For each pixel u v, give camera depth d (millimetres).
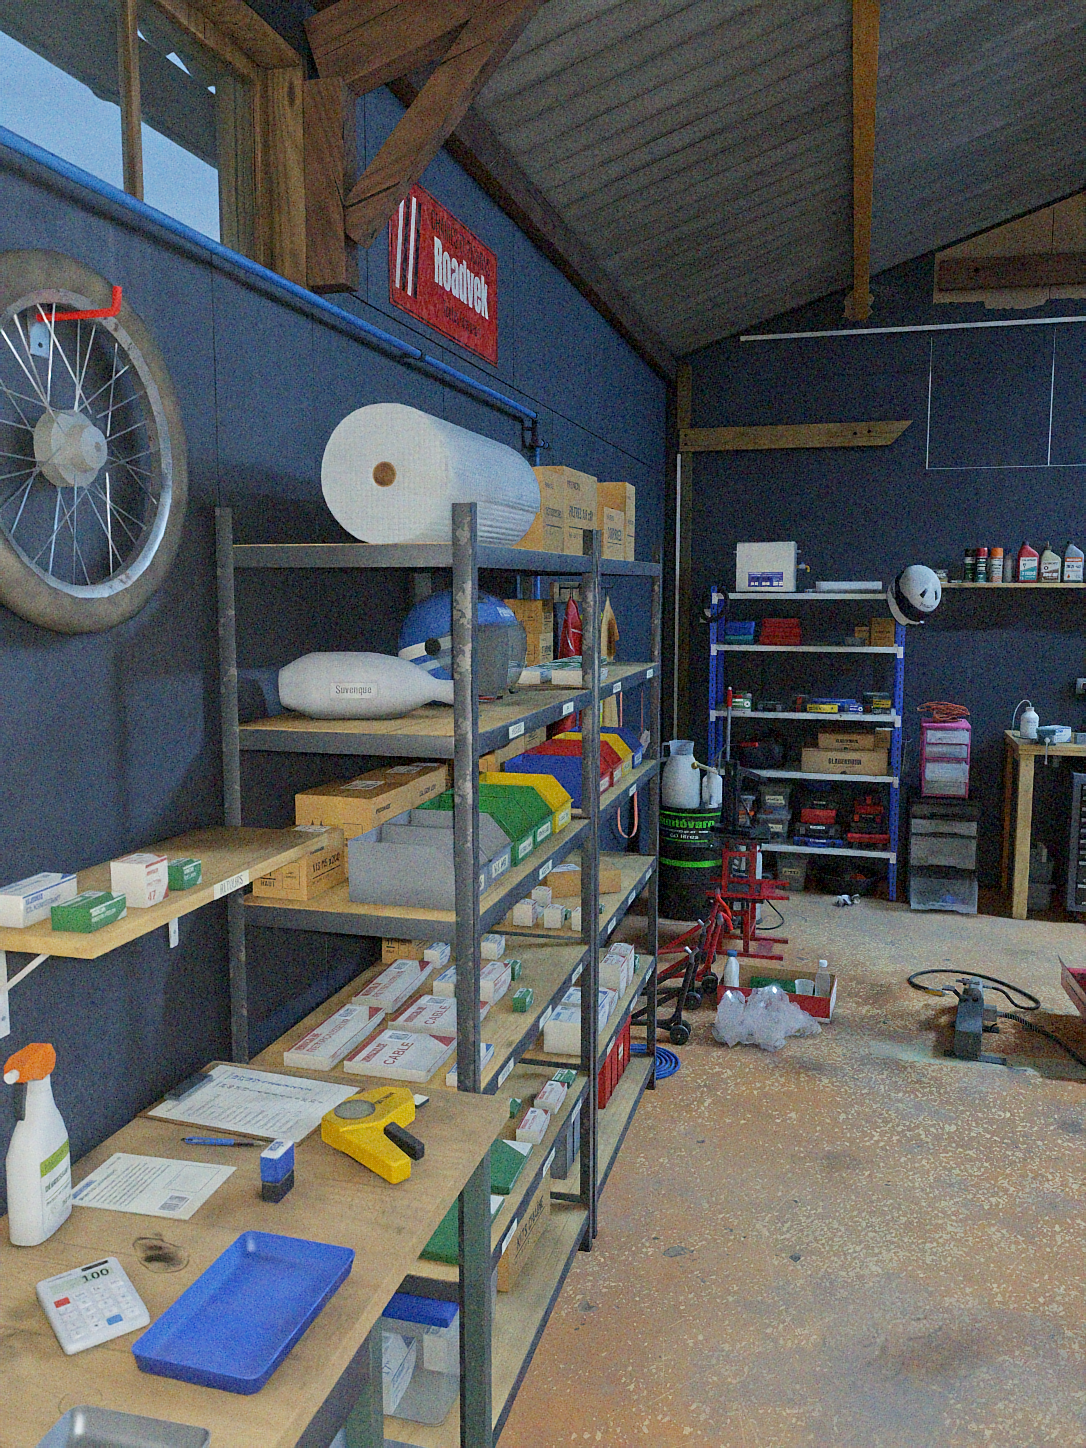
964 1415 2466
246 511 2228
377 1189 1699
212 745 2135
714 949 5033
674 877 6106
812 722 6956
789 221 5221
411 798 2578
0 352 1580
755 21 3363
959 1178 3452
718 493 6958
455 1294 2127
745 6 3230
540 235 4029
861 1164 3535
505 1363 2456
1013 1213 3259
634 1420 2451
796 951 5595
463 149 3235
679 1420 2451
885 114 4298
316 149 2402
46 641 1688
